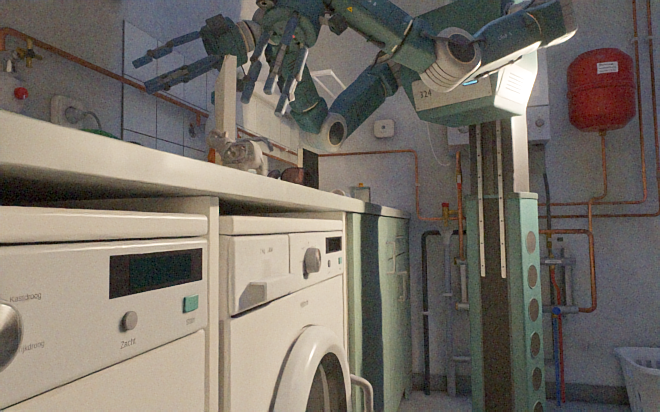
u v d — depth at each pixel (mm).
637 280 2291
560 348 2319
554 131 2430
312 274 941
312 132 1208
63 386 360
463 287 2434
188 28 1685
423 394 2442
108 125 1285
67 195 552
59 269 352
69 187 450
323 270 1016
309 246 928
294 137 2711
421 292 2556
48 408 344
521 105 1230
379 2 898
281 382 754
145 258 446
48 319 341
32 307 329
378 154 2665
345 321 1231
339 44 2766
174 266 490
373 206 1503
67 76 1155
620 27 2379
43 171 327
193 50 1712
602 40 2397
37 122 313
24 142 304
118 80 1282
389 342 1811
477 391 1329
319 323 990
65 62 1150
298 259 863
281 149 2442
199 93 1728
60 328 351
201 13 1774
